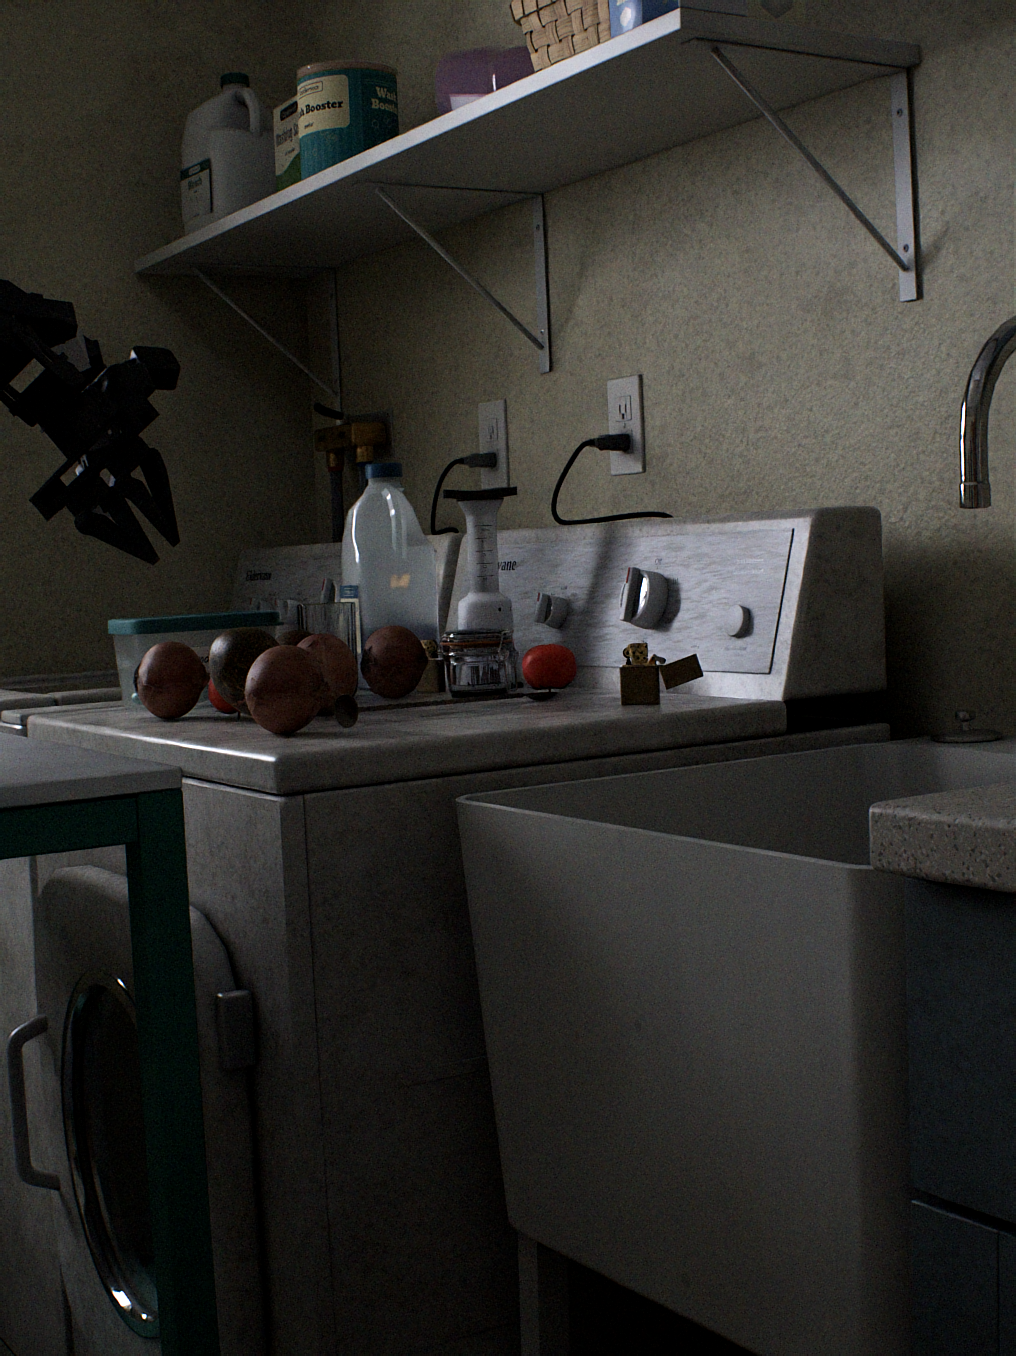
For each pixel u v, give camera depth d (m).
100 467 1.607
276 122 2.718
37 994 1.978
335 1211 1.529
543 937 1.426
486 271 2.572
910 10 1.843
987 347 1.488
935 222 1.839
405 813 1.553
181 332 2.944
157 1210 1.383
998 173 1.762
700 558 1.921
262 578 2.855
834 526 1.793
